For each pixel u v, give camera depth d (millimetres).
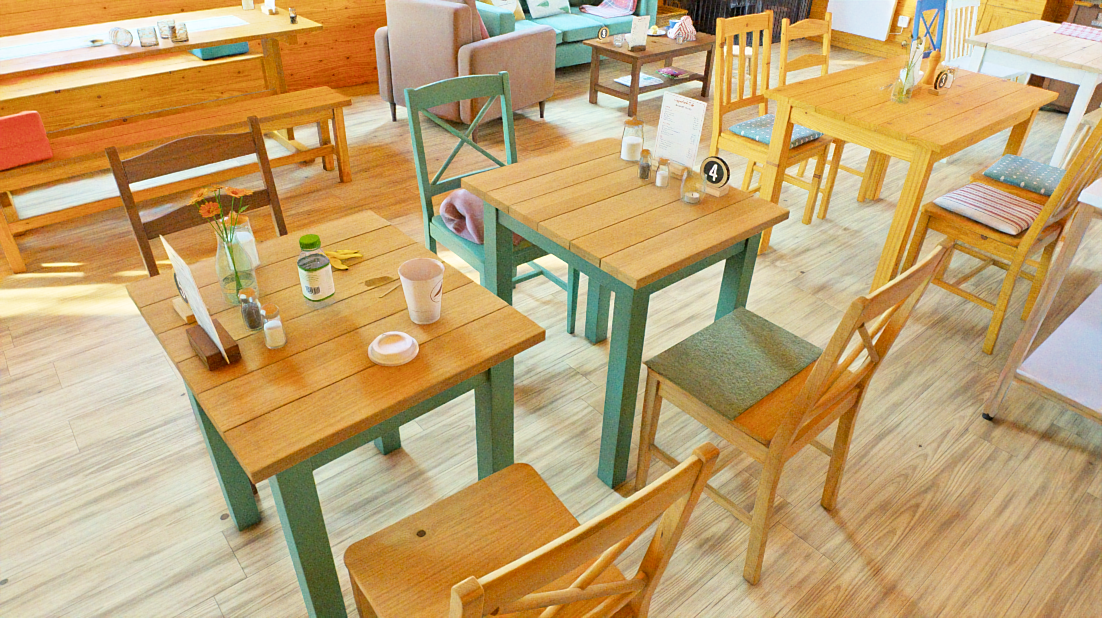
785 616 1693
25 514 1869
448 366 1281
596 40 4802
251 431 1125
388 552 1287
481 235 2229
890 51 6511
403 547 1297
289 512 1200
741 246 1901
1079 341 2309
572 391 2382
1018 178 2825
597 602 1213
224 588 1711
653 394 1798
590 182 1995
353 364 1278
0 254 3044
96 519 1867
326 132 3784
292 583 1731
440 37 3976
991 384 2470
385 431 1284
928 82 3010
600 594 1014
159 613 1645
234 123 3221
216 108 3388
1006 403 2384
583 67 5868
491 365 1322
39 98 3611
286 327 1368
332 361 1283
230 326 1365
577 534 817
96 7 4003
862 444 2202
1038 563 1829
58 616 1622
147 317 1382
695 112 1954
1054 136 4835
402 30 4125
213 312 1404
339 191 3674
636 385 1849
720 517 1947
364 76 5313
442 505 1383
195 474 2018
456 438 2179
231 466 1744
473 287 1509
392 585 1229
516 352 1356
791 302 2890
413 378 1249
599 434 2212
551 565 807
